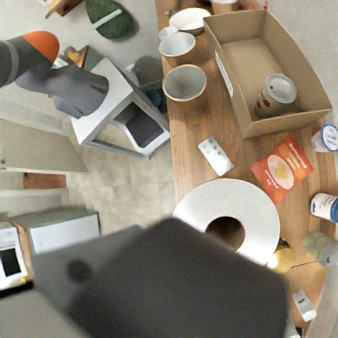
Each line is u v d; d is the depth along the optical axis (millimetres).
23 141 1108
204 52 402
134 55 989
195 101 306
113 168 1585
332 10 98
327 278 206
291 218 289
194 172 388
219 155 368
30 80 354
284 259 212
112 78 645
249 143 345
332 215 171
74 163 1598
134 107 1392
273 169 307
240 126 324
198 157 387
